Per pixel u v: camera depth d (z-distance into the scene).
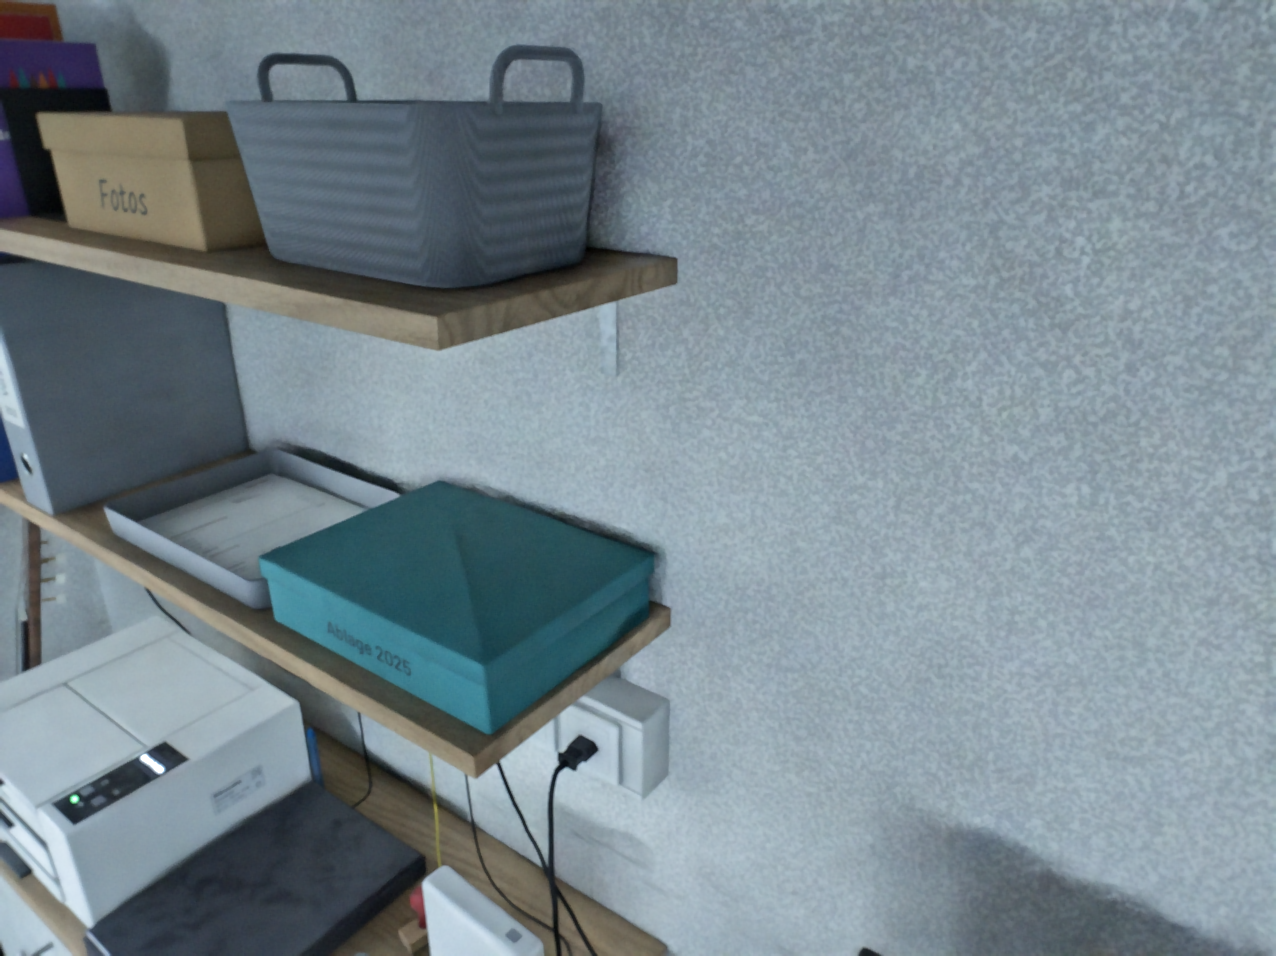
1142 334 0.620
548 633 0.797
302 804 1.328
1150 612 0.675
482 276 0.684
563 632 0.815
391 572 0.878
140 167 0.851
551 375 0.962
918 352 0.717
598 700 1.008
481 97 0.897
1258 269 0.570
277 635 0.911
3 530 1.780
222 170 0.827
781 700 0.917
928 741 0.828
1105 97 0.588
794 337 0.777
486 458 1.068
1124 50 0.574
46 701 1.338
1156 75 0.569
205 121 0.800
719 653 0.947
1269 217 0.558
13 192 1.046
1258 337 0.581
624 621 0.906
